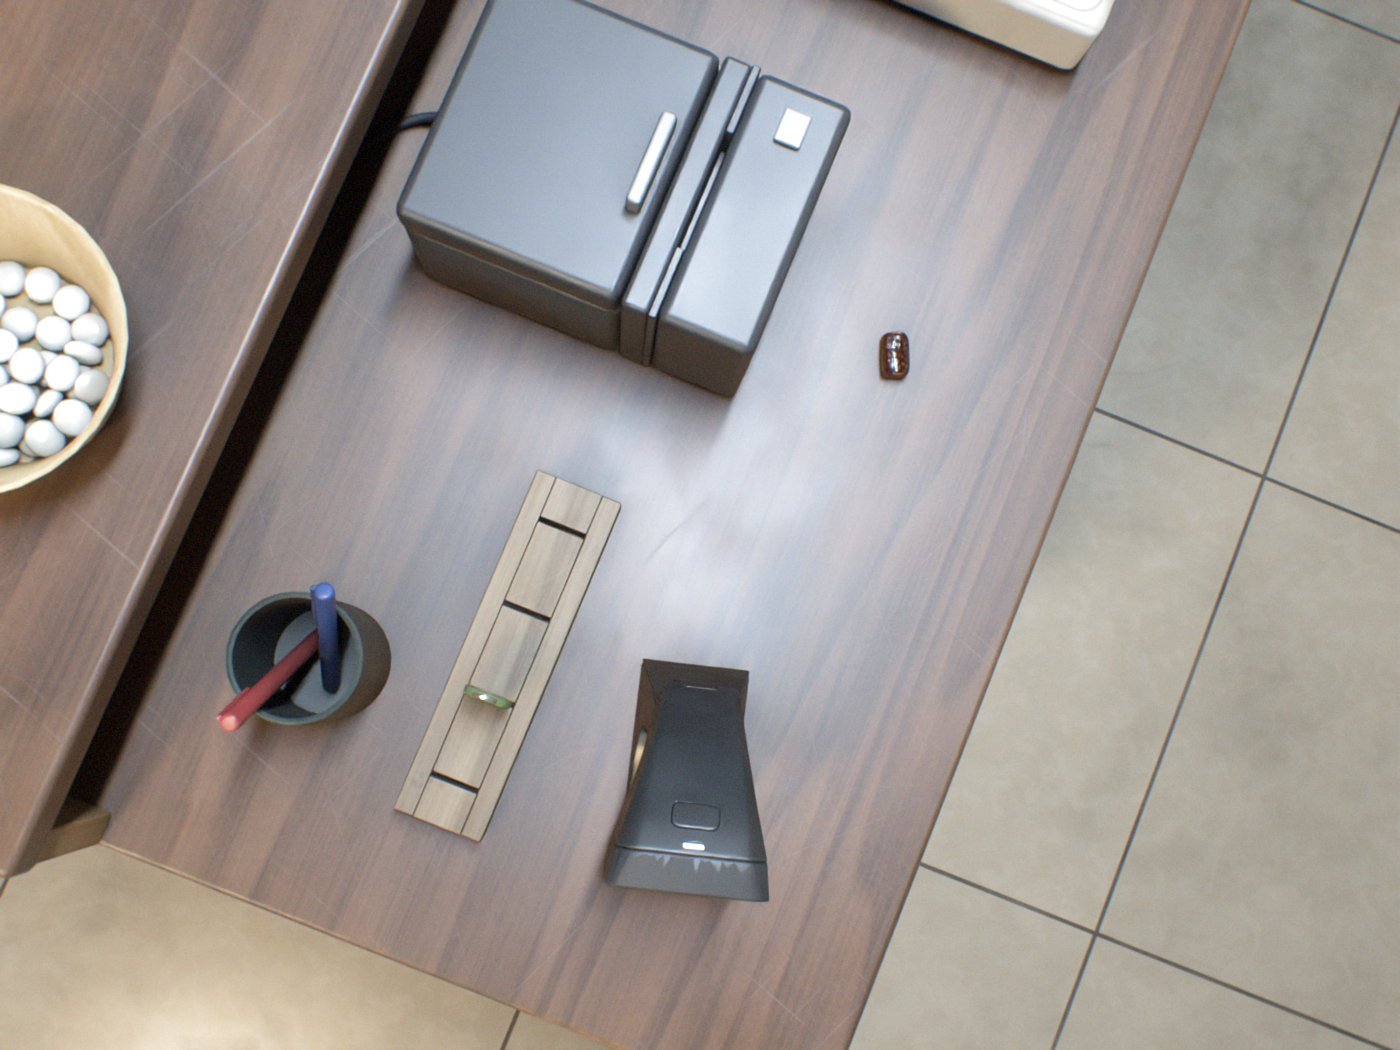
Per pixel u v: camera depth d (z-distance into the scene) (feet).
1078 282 2.760
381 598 2.637
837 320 2.729
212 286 2.245
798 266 2.734
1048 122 2.786
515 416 2.681
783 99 2.361
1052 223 2.768
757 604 2.672
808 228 2.742
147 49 2.273
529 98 2.340
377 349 2.679
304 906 2.581
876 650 2.676
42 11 2.270
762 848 2.184
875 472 2.706
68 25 2.270
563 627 2.578
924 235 2.753
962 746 2.670
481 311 2.695
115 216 2.247
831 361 2.721
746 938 2.616
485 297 2.644
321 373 2.669
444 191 2.318
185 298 2.241
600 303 2.361
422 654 2.632
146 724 2.595
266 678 2.321
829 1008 2.612
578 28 2.355
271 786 2.597
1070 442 2.731
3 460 2.138
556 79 2.345
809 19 2.780
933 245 2.752
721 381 2.567
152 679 2.603
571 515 2.597
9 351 2.144
